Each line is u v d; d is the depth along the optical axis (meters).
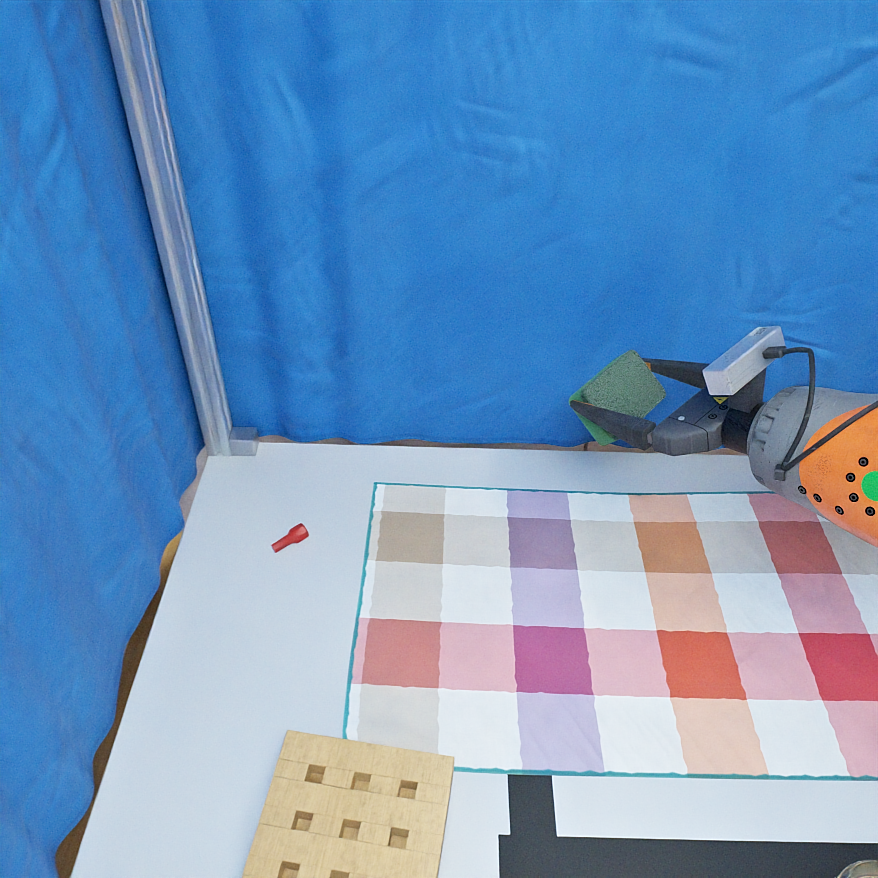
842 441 0.636
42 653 0.618
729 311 0.888
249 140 0.767
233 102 0.747
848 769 0.720
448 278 0.869
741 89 0.732
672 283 0.865
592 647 0.811
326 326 0.919
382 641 0.813
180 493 0.952
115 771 0.710
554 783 0.709
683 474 0.996
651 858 0.663
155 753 0.723
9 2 0.535
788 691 0.778
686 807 0.695
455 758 0.724
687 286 0.873
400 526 0.926
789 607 0.850
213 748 0.727
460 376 0.959
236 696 0.766
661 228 0.827
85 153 0.670
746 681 0.785
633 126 0.755
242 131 0.763
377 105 0.746
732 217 0.817
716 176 0.788
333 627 0.825
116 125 0.728
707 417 0.754
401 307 0.900
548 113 0.749
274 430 1.031
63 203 0.627
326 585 0.864
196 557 0.888
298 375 0.956
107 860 0.655
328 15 0.690
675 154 0.774
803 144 0.758
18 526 0.568
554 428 1.013
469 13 0.691
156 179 0.766
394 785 0.678
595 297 0.879
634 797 0.701
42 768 0.611
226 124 0.764
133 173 0.768
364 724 0.741
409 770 0.688
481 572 0.879
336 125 0.755
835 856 0.665
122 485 0.754
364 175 0.790
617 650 0.809
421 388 0.978
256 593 0.854
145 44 0.681
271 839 0.644
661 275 0.861
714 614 0.843
